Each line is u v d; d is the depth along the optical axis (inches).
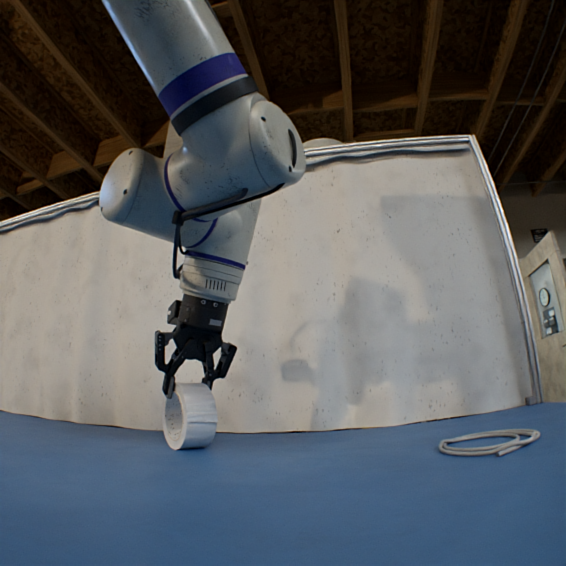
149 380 31.16
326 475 11.86
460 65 92.62
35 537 4.74
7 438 15.56
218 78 11.65
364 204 33.31
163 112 111.34
